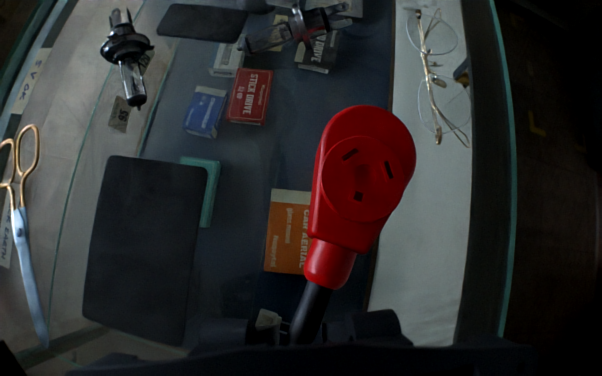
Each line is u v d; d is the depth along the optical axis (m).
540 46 1.403
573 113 1.318
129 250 0.349
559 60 1.395
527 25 1.433
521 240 1.156
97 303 0.333
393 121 0.172
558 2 1.360
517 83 1.328
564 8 1.360
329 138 0.168
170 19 0.420
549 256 1.144
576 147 1.270
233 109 0.387
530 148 1.251
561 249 1.153
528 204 1.192
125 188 0.365
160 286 0.342
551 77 1.358
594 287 1.112
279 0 0.428
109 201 0.360
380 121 0.172
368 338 0.101
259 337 0.123
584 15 1.184
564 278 1.123
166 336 0.330
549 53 1.398
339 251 0.156
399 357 0.065
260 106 0.389
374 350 0.065
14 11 1.360
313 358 0.065
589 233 1.174
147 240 0.353
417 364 0.064
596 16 1.113
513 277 1.122
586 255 1.150
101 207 0.358
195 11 0.424
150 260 0.348
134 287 0.340
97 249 0.347
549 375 0.925
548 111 1.304
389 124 0.171
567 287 1.114
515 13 1.446
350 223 0.159
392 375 0.064
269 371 0.064
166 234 0.355
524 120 1.281
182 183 0.369
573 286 1.115
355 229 0.159
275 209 0.519
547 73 1.361
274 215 0.517
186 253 0.352
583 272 1.131
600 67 1.145
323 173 0.158
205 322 0.108
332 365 0.065
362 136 0.163
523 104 1.301
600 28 1.098
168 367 0.064
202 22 0.419
